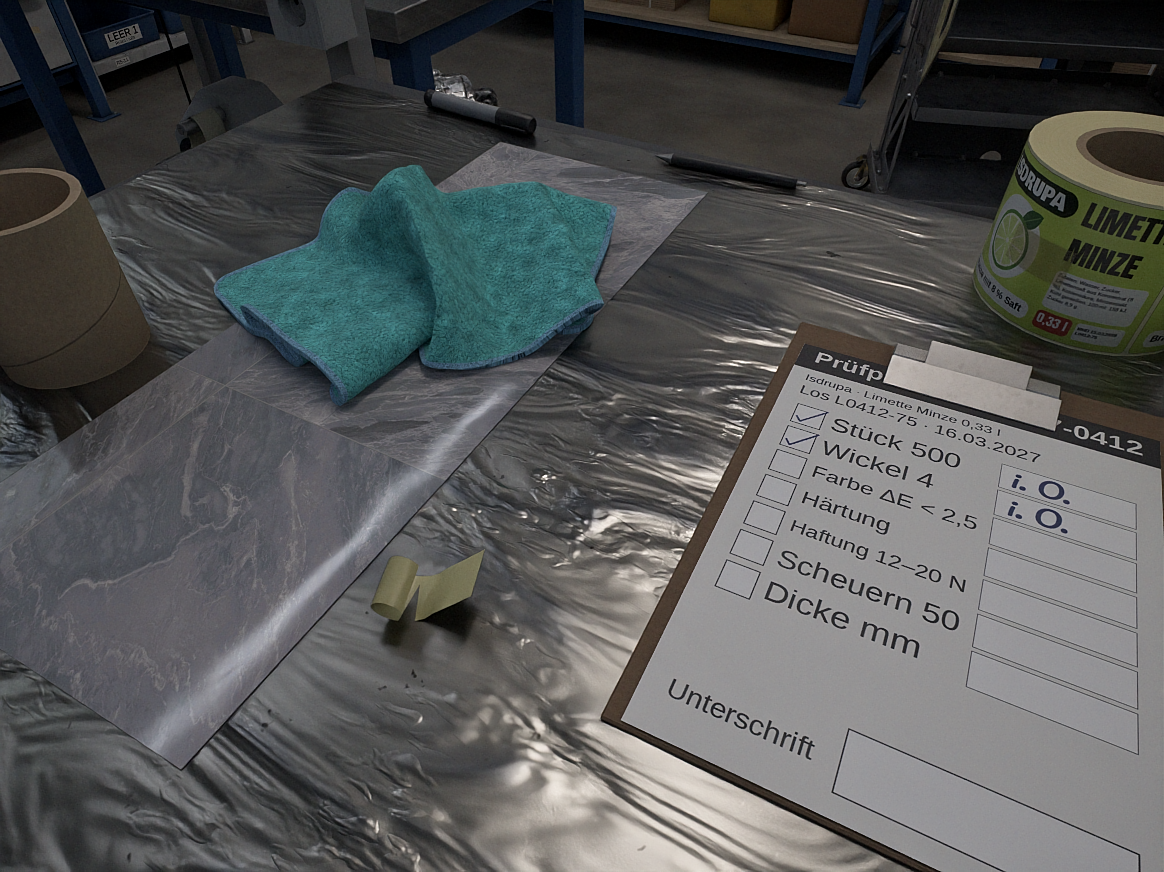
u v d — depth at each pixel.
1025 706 0.339
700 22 3.141
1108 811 0.308
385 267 0.552
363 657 0.360
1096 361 0.516
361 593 0.385
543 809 0.312
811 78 3.183
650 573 0.394
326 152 0.739
